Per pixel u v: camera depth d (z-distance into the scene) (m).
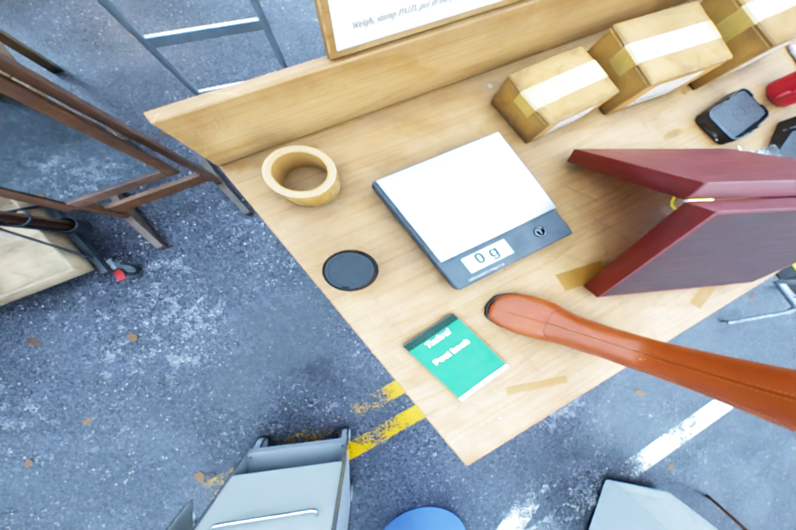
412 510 1.149
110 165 0.708
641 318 0.429
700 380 0.232
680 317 0.440
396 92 0.367
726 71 0.432
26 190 0.668
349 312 0.365
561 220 0.386
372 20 0.249
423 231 0.345
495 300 0.383
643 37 0.371
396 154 0.390
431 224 0.347
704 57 0.384
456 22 0.297
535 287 0.407
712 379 0.224
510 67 0.428
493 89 0.421
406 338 0.373
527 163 0.420
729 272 0.383
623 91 0.402
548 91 0.366
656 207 0.449
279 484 0.833
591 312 0.417
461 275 0.358
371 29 0.258
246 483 0.841
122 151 0.677
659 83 0.379
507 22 0.329
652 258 0.310
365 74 0.307
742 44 0.401
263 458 0.984
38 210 0.907
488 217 0.359
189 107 0.251
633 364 0.291
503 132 0.418
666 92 0.451
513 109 0.392
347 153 0.380
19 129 0.537
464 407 0.378
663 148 0.459
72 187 0.720
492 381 0.387
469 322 0.388
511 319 0.363
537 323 0.353
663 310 0.436
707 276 0.384
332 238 0.369
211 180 1.030
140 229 1.034
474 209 0.357
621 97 0.408
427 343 0.368
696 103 0.477
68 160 0.643
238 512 0.741
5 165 0.590
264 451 0.987
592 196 0.432
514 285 0.402
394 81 0.342
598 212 0.432
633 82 0.385
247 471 0.972
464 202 0.356
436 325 0.372
